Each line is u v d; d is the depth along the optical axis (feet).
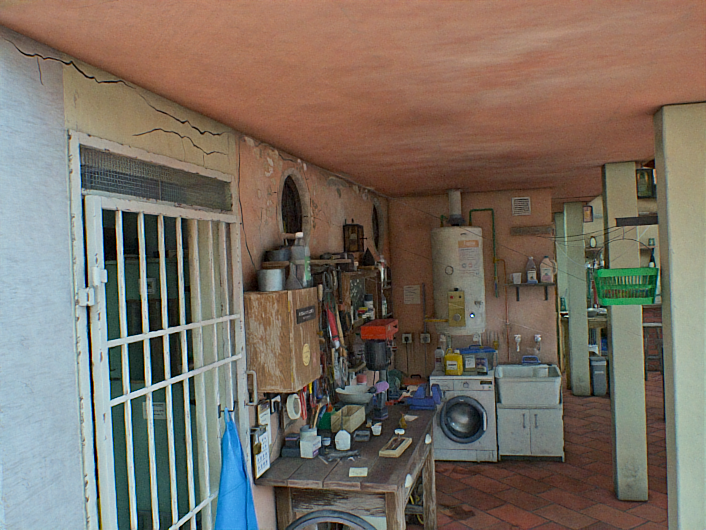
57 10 4.348
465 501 13.626
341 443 9.605
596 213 33.773
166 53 5.356
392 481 8.149
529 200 17.768
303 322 8.536
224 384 8.298
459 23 4.975
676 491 8.144
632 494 13.139
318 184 12.088
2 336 4.442
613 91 7.290
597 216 33.582
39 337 4.798
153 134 6.498
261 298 8.220
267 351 8.208
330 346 11.429
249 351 8.272
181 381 10.723
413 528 12.369
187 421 6.742
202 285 8.361
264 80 6.290
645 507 12.764
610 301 8.734
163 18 4.600
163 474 10.848
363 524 8.436
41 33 4.748
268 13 4.609
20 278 4.635
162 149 6.659
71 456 5.078
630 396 13.132
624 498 13.181
